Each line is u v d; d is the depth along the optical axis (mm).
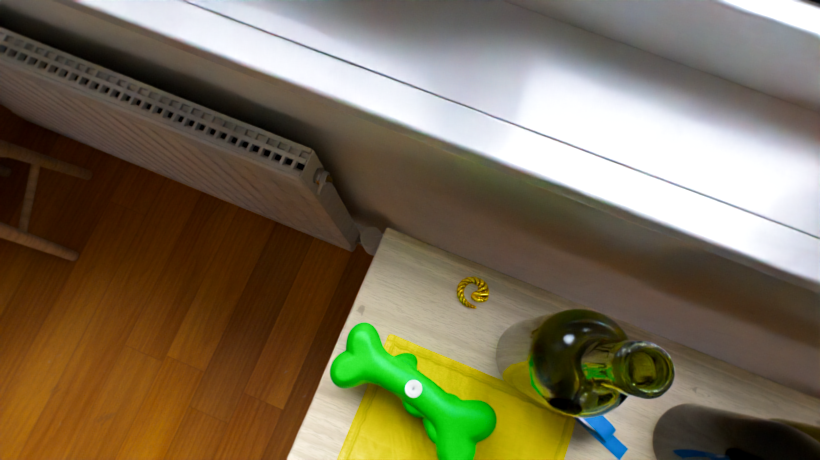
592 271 755
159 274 1200
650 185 407
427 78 426
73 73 628
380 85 425
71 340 1169
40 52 636
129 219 1227
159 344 1167
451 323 565
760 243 398
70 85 623
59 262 1206
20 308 1184
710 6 364
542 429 542
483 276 575
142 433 1129
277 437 1127
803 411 546
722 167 410
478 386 550
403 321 565
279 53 431
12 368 1157
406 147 569
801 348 707
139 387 1148
